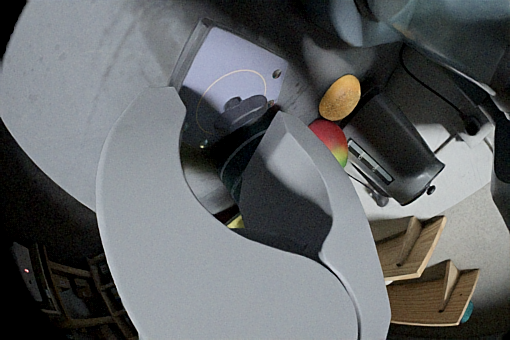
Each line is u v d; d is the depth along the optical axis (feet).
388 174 1.029
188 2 0.262
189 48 0.329
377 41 0.533
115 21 0.193
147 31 0.251
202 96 0.380
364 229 0.197
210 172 0.752
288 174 0.287
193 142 0.462
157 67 0.320
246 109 0.436
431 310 1.235
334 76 0.825
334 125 0.957
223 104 0.439
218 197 0.982
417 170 0.937
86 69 0.204
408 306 1.655
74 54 0.166
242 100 0.472
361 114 1.062
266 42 0.460
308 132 0.324
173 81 0.360
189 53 0.330
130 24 0.218
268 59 0.422
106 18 0.176
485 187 1.027
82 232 3.614
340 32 0.398
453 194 1.297
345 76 0.829
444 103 1.144
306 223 0.231
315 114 1.000
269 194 0.327
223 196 1.015
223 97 0.423
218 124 0.419
